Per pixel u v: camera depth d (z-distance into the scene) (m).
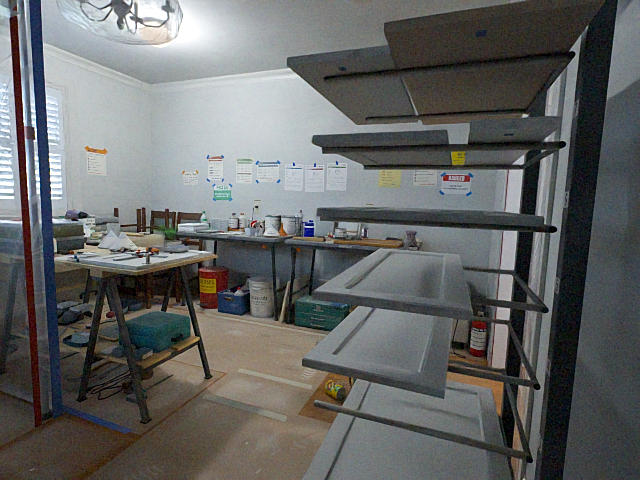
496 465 0.902
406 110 1.100
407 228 3.349
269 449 1.601
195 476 1.433
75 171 3.524
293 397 2.027
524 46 0.637
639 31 0.696
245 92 3.841
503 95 0.921
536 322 1.268
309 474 0.852
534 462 1.221
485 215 0.659
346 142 0.766
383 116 1.185
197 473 1.449
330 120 3.525
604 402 0.731
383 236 3.439
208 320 3.253
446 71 0.730
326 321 3.067
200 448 1.593
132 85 4.062
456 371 0.774
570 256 0.640
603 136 0.834
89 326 2.196
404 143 0.755
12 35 1.495
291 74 3.605
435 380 0.678
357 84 0.871
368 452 0.936
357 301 0.663
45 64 3.218
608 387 0.719
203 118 4.069
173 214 4.233
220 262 4.168
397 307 0.638
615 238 0.735
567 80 1.156
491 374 0.752
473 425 1.072
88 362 1.875
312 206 3.680
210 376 2.211
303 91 3.600
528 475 1.287
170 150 4.283
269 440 1.661
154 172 4.406
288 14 2.521
